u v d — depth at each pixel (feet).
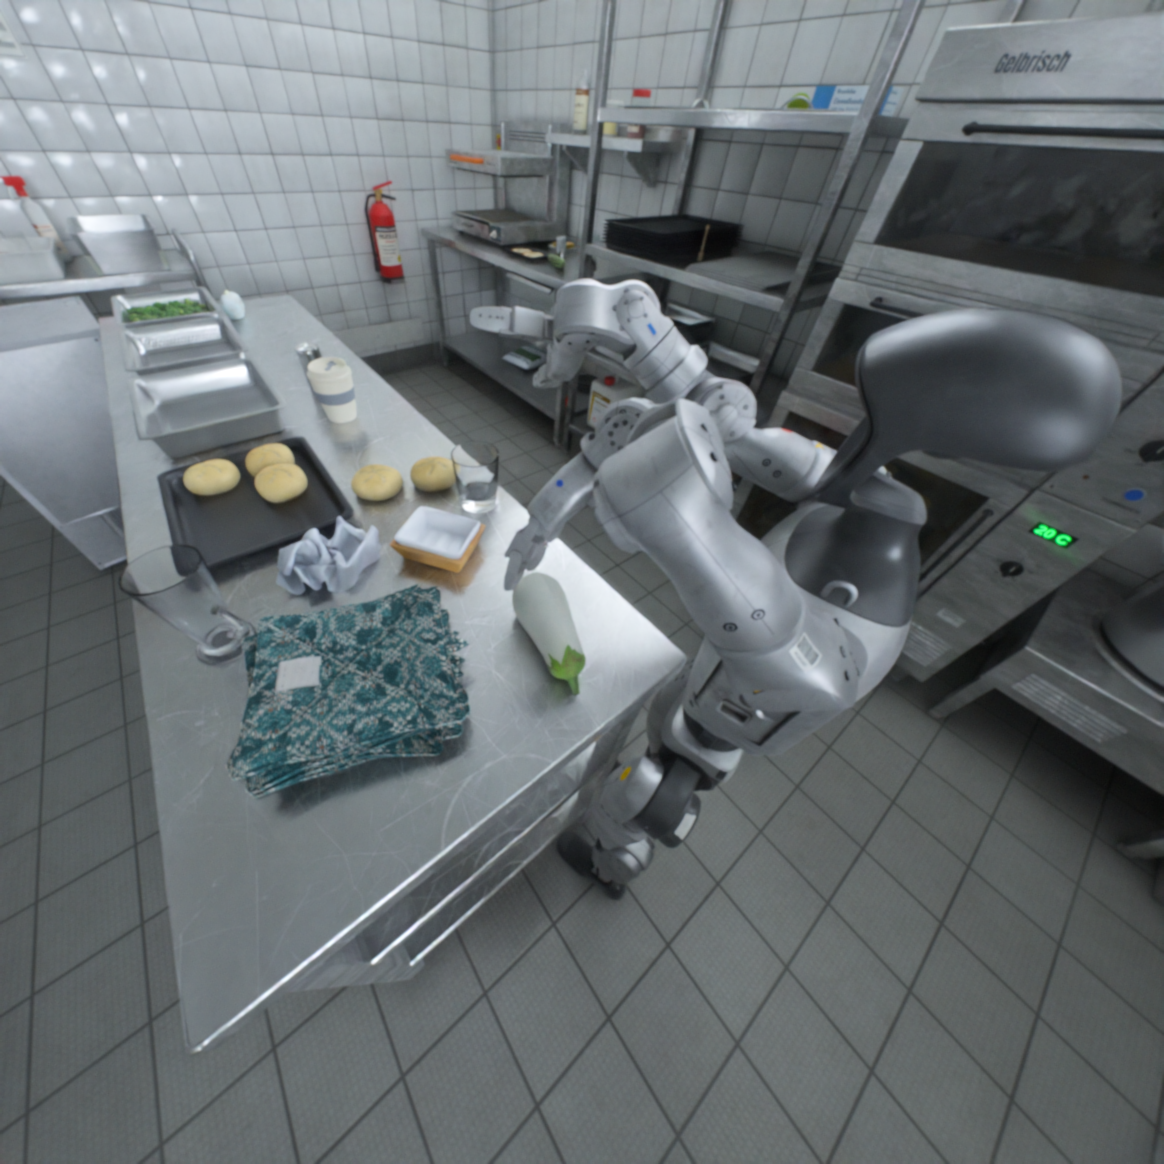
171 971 3.173
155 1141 2.652
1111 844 4.020
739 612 0.829
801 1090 2.901
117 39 5.808
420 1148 2.674
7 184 5.687
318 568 2.059
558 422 8.174
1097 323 2.890
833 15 4.571
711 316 6.963
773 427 4.813
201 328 4.112
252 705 1.474
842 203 5.123
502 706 1.728
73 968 3.163
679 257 5.539
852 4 4.432
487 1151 2.677
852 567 1.144
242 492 2.605
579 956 3.324
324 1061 2.903
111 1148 2.627
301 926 1.237
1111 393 0.748
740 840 3.917
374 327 9.810
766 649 0.885
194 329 4.086
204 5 6.056
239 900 1.272
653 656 1.922
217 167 7.016
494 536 2.435
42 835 3.723
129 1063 2.862
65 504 5.173
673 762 2.097
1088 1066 3.032
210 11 6.118
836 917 3.557
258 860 1.341
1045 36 2.556
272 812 1.434
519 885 3.618
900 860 3.860
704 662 1.522
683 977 3.266
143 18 5.832
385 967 2.265
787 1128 2.787
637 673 1.859
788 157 5.351
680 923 3.488
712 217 6.338
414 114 8.099
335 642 1.669
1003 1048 3.076
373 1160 2.636
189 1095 2.780
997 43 2.694
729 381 1.398
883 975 3.320
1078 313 2.862
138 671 4.831
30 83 5.621
